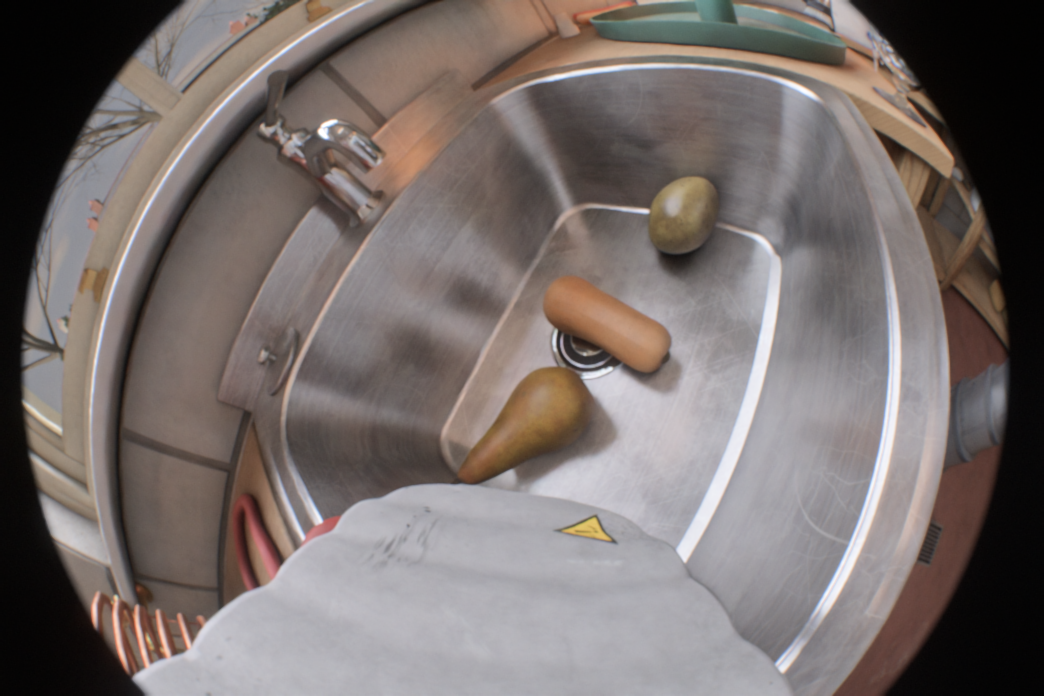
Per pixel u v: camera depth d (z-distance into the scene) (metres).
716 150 0.195
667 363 0.259
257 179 0.176
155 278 0.123
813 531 0.057
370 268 0.227
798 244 0.164
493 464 0.234
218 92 0.114
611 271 0.322
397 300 0.258
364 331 0.242
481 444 0.242
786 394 0.138
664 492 0.221
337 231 0.258
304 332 0.215
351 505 0.162
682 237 0.247
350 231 0.251
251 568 0.153
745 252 0.250
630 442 0.251
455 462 0.328
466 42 0.252
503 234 0.326
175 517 0.161
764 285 0.230
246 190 0.172
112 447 0.082
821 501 0.061
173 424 0.165
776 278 0.220
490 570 0.054
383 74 0.211
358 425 0.254
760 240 0.242
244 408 0.229
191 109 0.096
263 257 0.216
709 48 0.130
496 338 0.363
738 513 0.138
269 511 0.159
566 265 0.354
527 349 0.337
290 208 0.218
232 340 0.213
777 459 0.118
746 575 0.086
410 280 0.261
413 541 0.059
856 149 0.050
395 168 0.271
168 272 0.133
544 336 0.332
